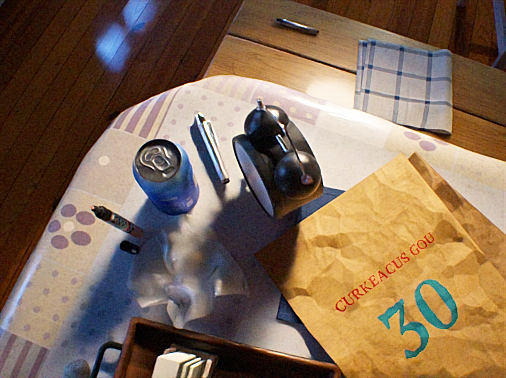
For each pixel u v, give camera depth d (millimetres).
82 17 1624
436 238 549
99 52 1563
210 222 562
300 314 514
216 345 501
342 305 518
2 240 1312
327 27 1046
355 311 516
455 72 1002
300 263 538
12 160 1409
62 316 517
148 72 1529
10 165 1403
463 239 550
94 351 504
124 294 528
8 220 1335
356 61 1010
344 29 1044
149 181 455
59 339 508
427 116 949
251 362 495
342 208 563
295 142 467
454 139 938
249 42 1028
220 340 488
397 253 541
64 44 1578
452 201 569
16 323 504
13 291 527
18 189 1372
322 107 610
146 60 1548
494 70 1006
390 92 974
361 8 1638
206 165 590
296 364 493
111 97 1493
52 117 1466
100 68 1537
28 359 496
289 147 465
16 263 1286
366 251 543
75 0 1656
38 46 1576
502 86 990
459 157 585
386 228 553
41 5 1650
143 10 1635
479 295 524
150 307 523
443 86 963
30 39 1589
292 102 612
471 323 512
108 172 577
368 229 553
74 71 1534
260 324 517
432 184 576
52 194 1367
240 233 557
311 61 1009
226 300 527
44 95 1498
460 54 1565
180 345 495
